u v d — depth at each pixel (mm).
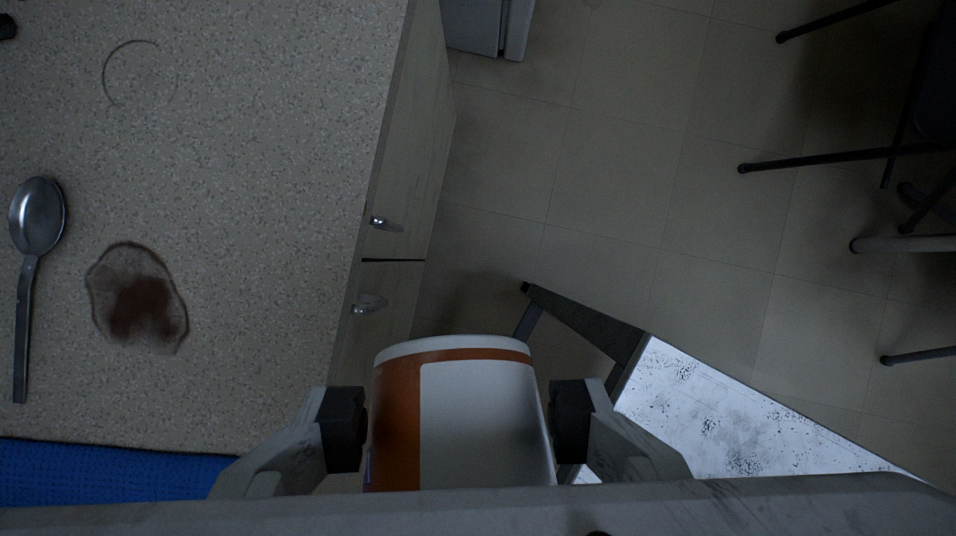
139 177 405
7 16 398
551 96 1320
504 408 145
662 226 1329
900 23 1336
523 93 1318
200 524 93
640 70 1324
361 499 99
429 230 1156
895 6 1335
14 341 404
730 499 98
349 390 143
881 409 1345
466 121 1316
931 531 91
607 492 100
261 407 408
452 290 1319
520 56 1237
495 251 1321
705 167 1330
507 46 1195
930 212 1343
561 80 1320
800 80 1332
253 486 110
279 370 408
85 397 406
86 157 404
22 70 402
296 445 125
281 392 409
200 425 408
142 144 404
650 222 1328
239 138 406
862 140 1337
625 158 1325
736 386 393
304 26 406
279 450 121
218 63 405
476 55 1315
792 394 1340
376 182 434
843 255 1339
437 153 1002
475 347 150
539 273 1324
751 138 1331
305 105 407
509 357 154
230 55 405
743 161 1331
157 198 405
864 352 1343
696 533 91
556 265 1324
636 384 392
